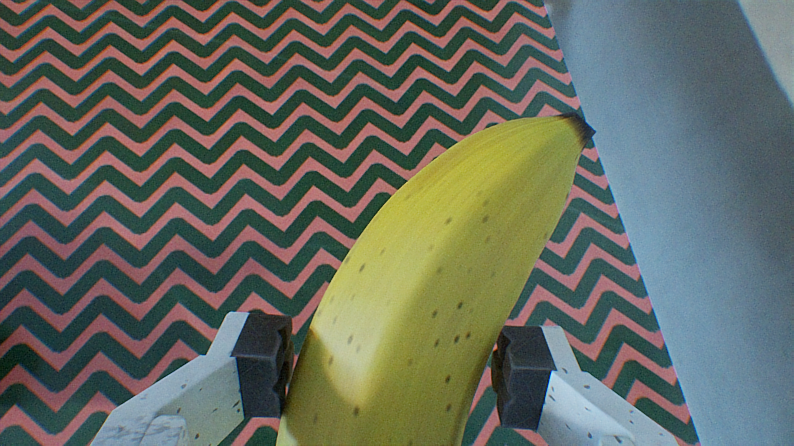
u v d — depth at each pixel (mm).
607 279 288
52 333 255
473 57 339
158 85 314
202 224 283
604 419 94
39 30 322
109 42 323
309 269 278
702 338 655
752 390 582
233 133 305
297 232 285
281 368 117
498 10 356
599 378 267
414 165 306
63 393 246
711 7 583
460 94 328
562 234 296
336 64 329
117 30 327
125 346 256
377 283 109
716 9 576
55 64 314
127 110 306
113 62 318
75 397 245
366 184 299
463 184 111
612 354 272
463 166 114
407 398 105
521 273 114
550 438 109
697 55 612
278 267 277
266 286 272
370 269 112
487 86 331
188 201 287
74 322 258
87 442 239
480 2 358
